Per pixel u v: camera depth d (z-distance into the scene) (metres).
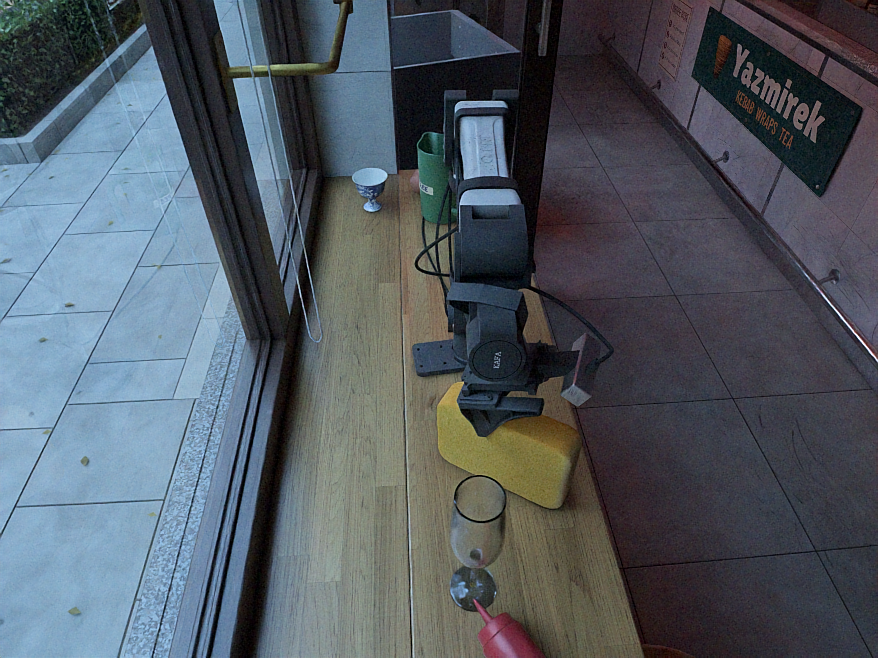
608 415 1.948
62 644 1.425
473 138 0.660
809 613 1.465
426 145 1.281
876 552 1.580
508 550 0.748
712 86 2.940
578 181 3.102
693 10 3.108
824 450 1.832
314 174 1.372
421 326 1.061
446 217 1.295
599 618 0.684
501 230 0.576
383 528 0.772
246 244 0.832
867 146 1.970
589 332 2.245
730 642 1.419
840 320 2.028
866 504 1.689
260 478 0.768
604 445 1.860
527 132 1.930
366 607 0.696
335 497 0.807
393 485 0.820
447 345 1.010
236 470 0.759
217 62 0.671
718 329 2.250
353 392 0.947
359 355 1.008
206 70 0.664
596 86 4.097
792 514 1.671
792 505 1.692
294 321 1.033
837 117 2.082
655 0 3.568
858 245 2.041
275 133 1.089
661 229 2.761
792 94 2.324
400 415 0.911
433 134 1.268
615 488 1.745
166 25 0.596
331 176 1.476
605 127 3.597
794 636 1.425
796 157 2.326
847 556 1.574
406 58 2.540
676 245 2.664
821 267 2.241
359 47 1.266
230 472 0.735
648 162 3.257
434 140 1.275
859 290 2.048
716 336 2.222
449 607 0.696
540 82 1.817
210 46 0.648
